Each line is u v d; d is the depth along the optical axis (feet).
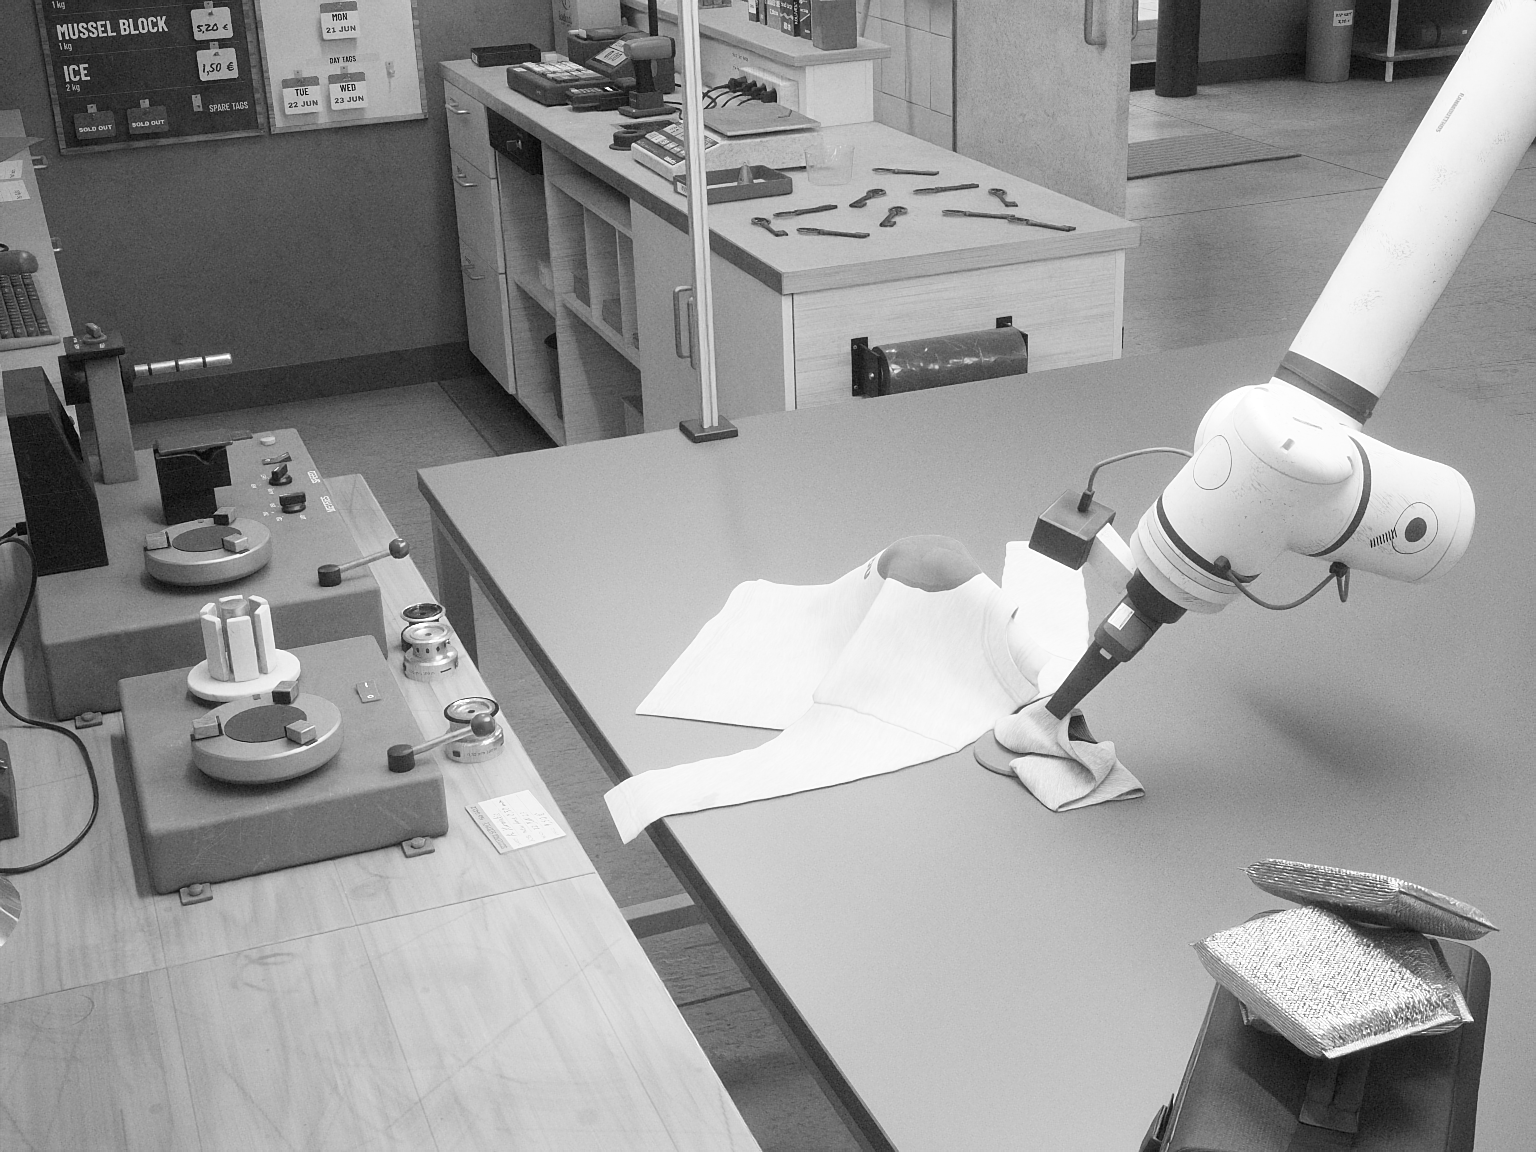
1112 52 17.634
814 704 5.961
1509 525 7.317
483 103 16.840
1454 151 5.443
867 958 4.933
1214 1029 3.724
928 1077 4.494
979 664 6.047
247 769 5.399
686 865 5.447
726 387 12.119
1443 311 20.445
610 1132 4.393
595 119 15.299
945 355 11.062
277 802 5.403
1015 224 11.672
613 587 7.113
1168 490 5.263
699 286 8.319
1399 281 5.492
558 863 5.441
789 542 7.436
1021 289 11.449
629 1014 4.792
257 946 5.129
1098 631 5.391
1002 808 5.579
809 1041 4.701
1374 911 3.617
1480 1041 3.689
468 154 17.788
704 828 5.542
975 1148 4.266
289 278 18.751
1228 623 6.636
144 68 17.638
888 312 11.208
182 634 6.376
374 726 5.795
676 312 12.407
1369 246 5.536
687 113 8.044
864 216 12.006
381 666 6.166
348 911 5.260
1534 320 20.032
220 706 5.683
